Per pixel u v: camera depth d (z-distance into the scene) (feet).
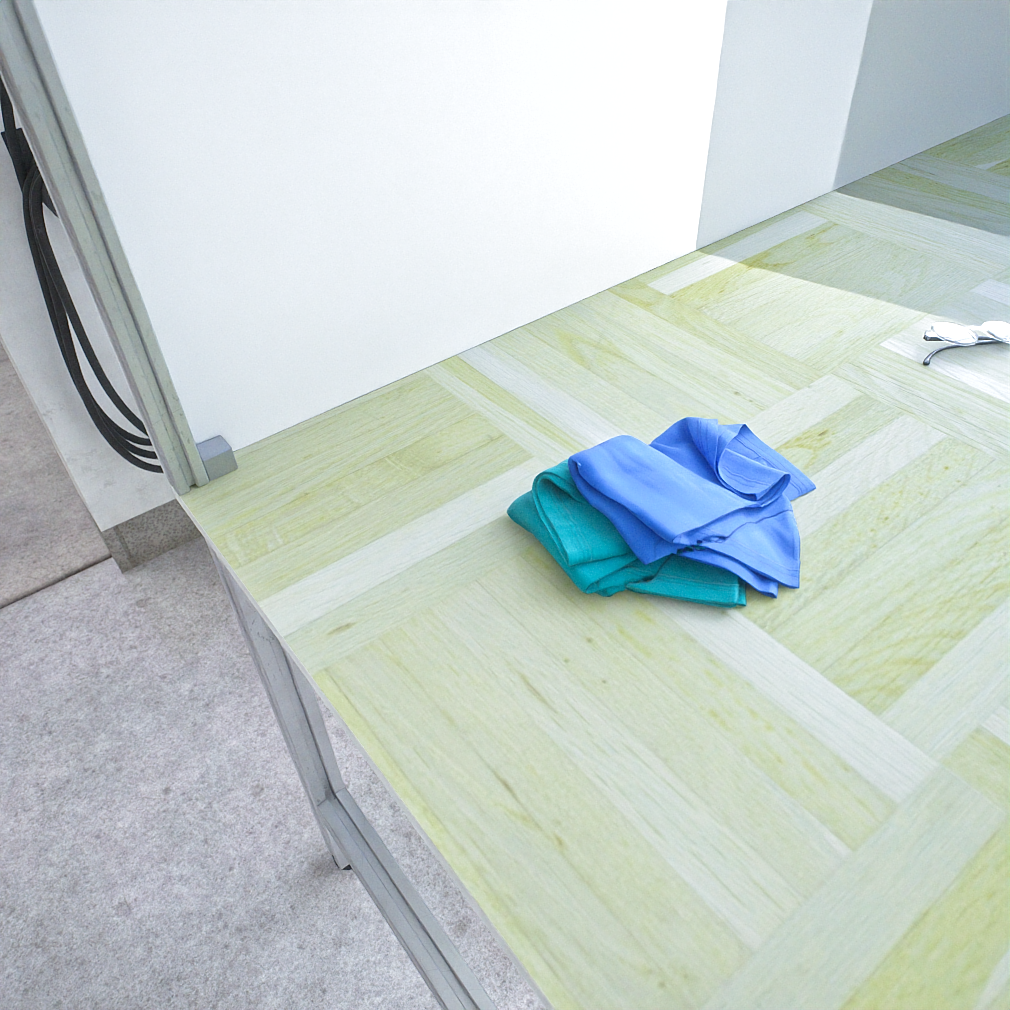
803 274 3.376
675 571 2.140
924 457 2.489
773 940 1.500
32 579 5.812
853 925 1.513
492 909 1.559
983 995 1.421
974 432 2.569
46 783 4.623
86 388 4.713
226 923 4.022
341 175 2.372
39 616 5.551
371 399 2.830
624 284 3.372
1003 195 3.877
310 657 2.018
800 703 1.868
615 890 1.576
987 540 2.223
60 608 5.598
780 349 2.964
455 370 2.945
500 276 2.954
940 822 1.651
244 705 4.958
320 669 1.990
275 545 2.315
